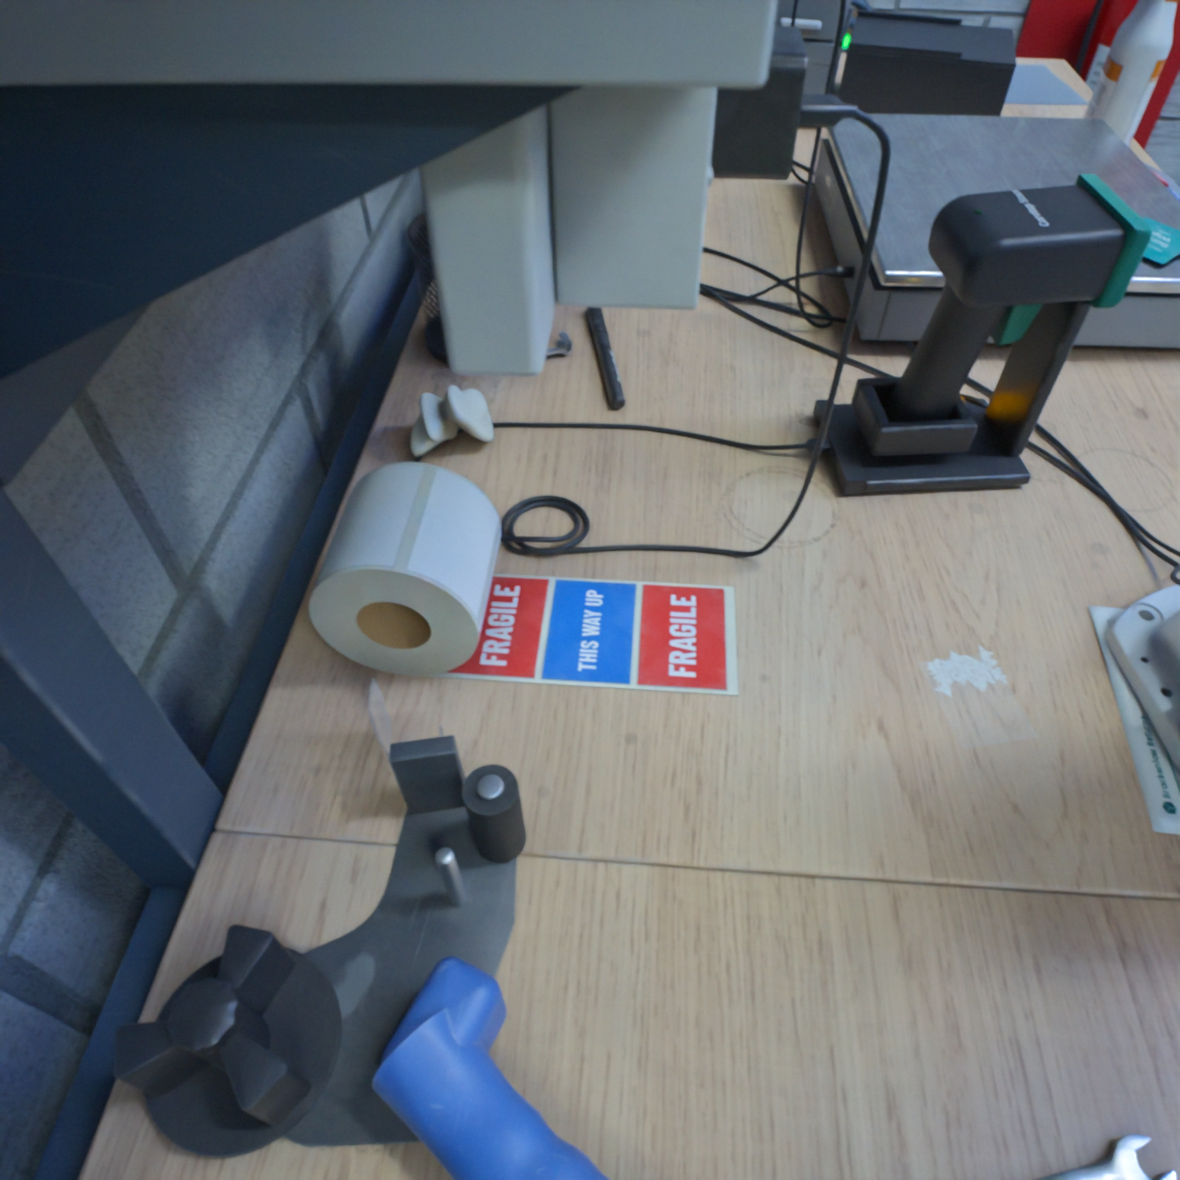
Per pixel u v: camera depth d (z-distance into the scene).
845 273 0.704
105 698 0.332
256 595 0.617
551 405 0.644
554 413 0.638
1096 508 0.563
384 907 0.392
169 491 0.497
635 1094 0.342
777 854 0.408
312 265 0.680
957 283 0.478
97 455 0.428
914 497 0.572
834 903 0.392
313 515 0.613
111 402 0.438
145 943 0.414
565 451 0.608
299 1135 0.332
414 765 0.387
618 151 0.244
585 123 0.238
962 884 0.398
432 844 0.412
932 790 0.429
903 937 0.381
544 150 0.238
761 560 0.536
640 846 0.412
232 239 0.215
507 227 0.225
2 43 0.172
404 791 0.403
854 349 0.689
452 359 0.259
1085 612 0.505
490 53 0.167
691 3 0.158
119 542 0.450
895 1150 0.327
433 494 0.452
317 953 0.378
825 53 0.927
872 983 0.369
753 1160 0.326
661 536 0.551
